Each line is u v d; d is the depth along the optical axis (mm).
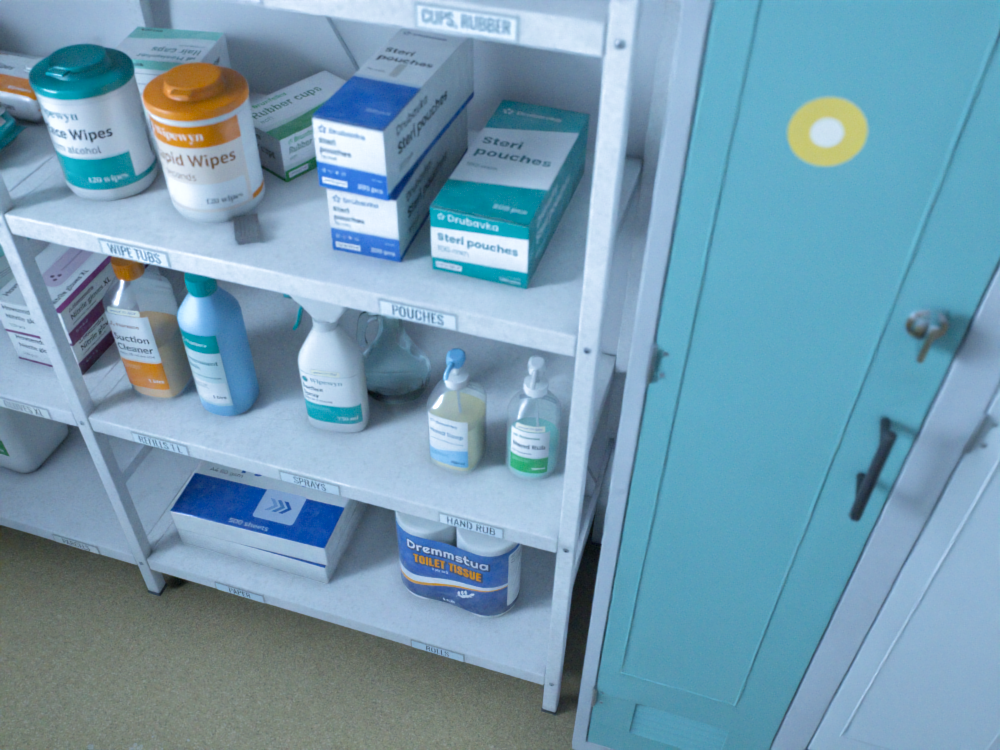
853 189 749
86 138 1180
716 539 1081
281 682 1706
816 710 1248
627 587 1194
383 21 878
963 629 1054
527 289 1124
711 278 846
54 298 1485
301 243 1186
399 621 1662
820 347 860
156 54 1292
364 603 1688
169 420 1484
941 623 1059
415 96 1092
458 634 1645
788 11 675
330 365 1370
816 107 714
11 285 1507
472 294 1116
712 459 997
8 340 1615
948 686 1130
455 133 1269
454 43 1189
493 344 1620
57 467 1907
